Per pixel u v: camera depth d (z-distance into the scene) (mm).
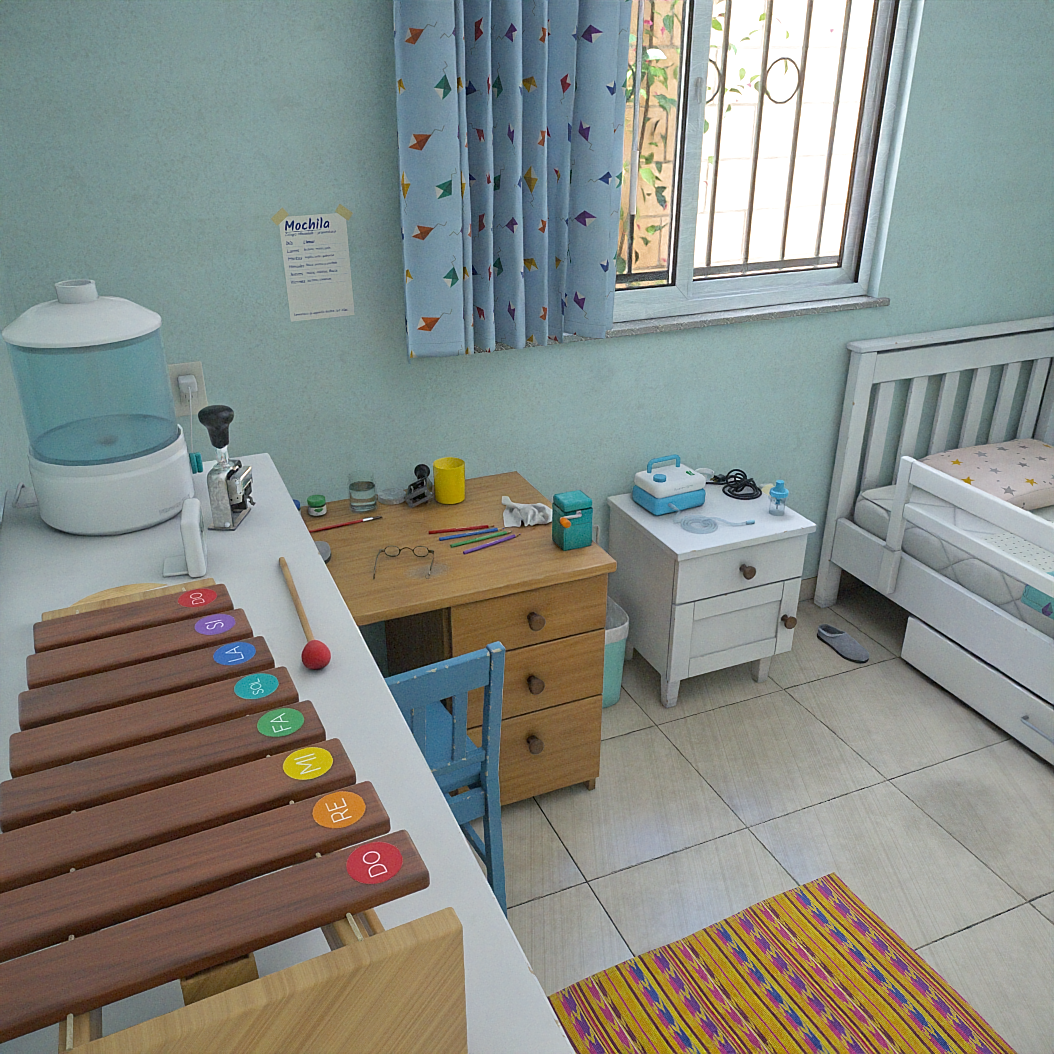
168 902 435
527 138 1979
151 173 1832
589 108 1987
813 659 2728
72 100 1735
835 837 2097
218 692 571
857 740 2398
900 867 2017
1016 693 2336
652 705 2534
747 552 2341
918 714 2494
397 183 2020
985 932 1865
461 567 1926
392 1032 432
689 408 2553
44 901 428
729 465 2687
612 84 1958
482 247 2017
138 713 552
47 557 1019
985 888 1965
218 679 591
